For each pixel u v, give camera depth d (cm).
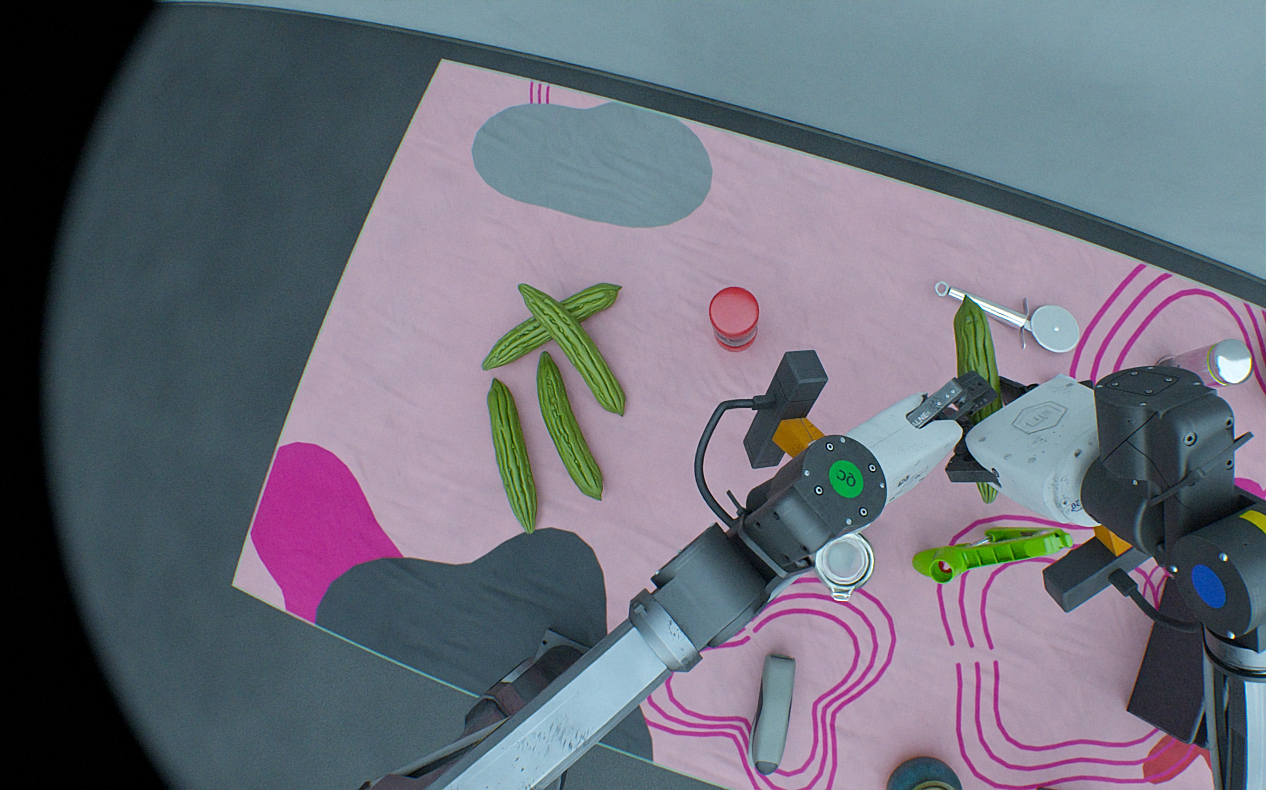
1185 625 34.7
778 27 124.6
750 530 37.5
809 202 78.6
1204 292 75.9
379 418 75.4
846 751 68.7
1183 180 125.9
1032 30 103.0
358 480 74.3
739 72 144.0
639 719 69.6
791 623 71.0
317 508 73.9
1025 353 75.2
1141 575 70.9
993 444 45.0
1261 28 81.7
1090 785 67.2
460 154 80.6
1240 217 129.5
